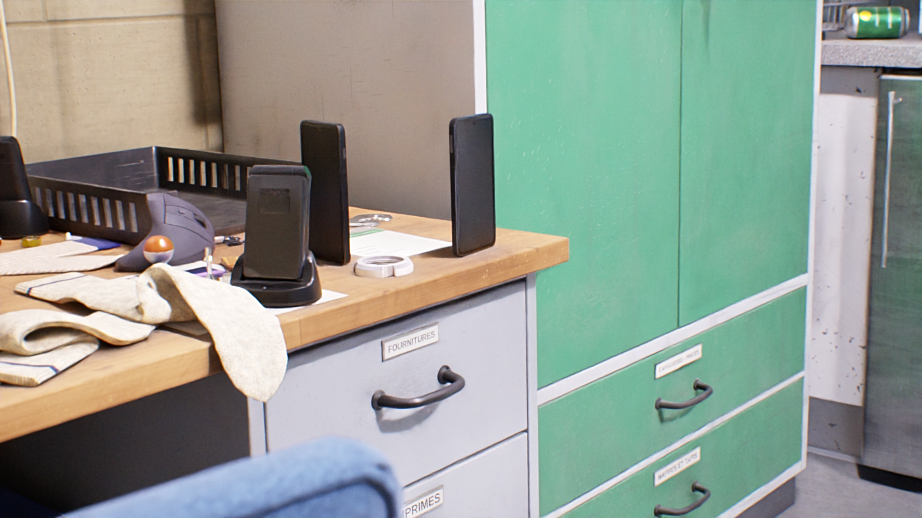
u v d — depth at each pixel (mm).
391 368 1266
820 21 2299
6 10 1609
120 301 1106
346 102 1715
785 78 2217
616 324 1883
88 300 1124
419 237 1420
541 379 1749
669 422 2042
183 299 1090
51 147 1681
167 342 1036
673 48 1915
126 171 1736
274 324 1074
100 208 1439
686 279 2030
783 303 2319
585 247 1795
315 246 1328
